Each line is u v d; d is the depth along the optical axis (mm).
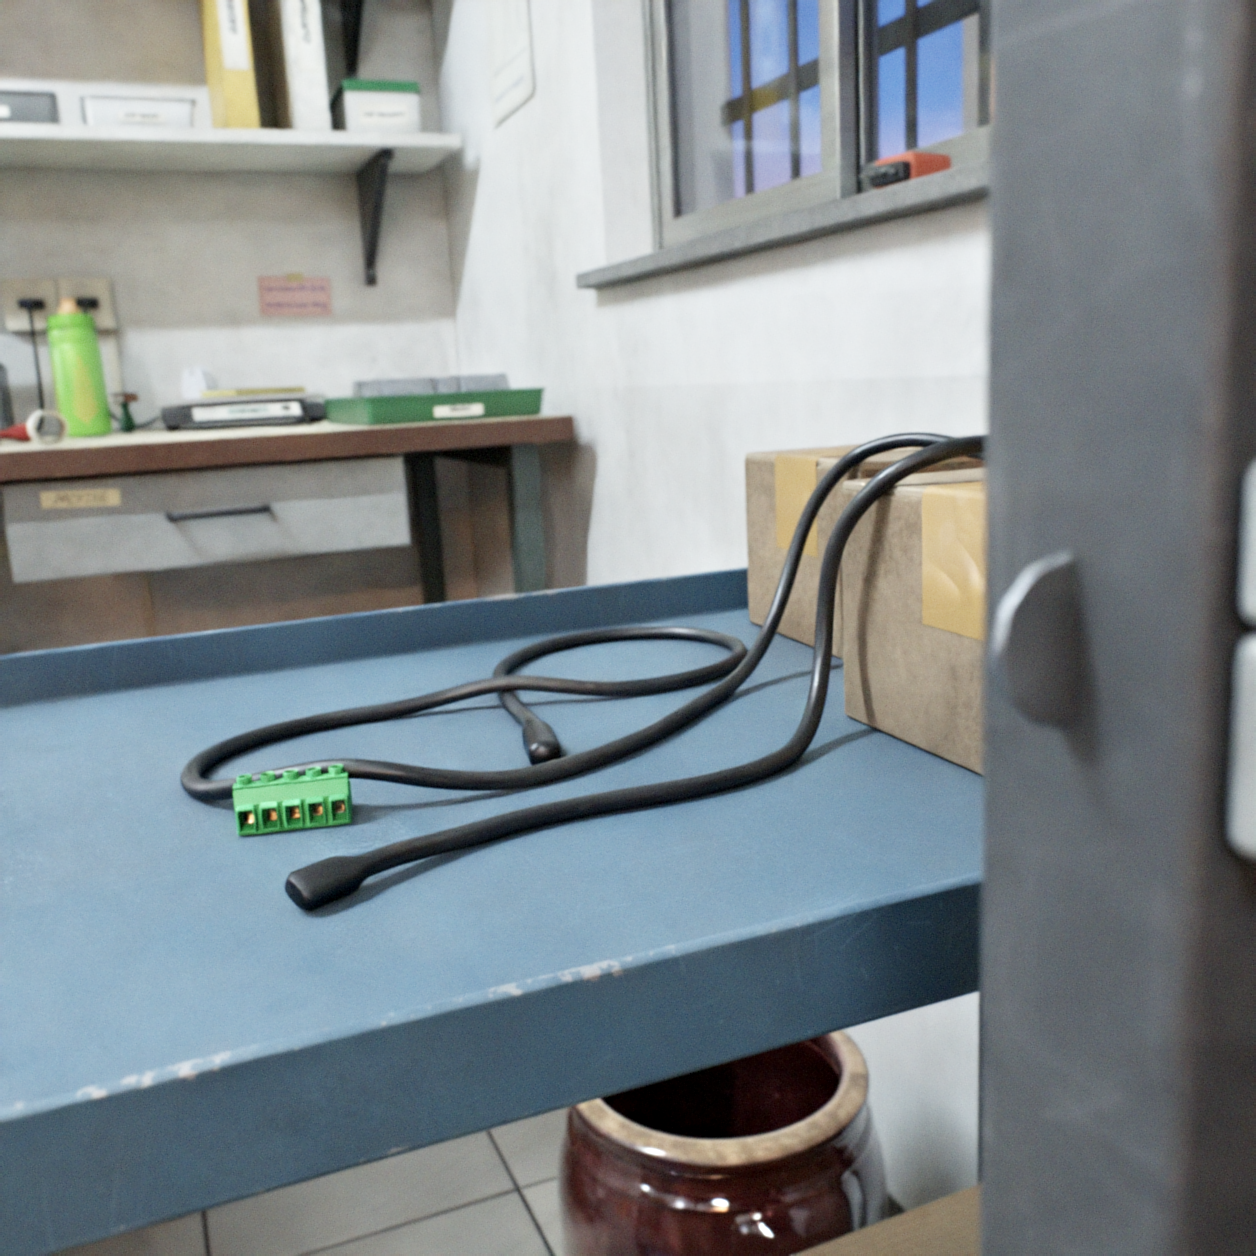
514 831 401
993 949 135
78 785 480
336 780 420
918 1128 1204
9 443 1780
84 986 314
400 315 2352
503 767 474
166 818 437
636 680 568
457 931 334
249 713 575
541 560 1805
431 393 1697
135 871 389
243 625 2340
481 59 2043
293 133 1967
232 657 649
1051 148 112
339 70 2237
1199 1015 111
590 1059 256
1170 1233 116
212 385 2126
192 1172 228
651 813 416
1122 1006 117
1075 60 108
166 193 2164
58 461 1495
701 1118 1162
